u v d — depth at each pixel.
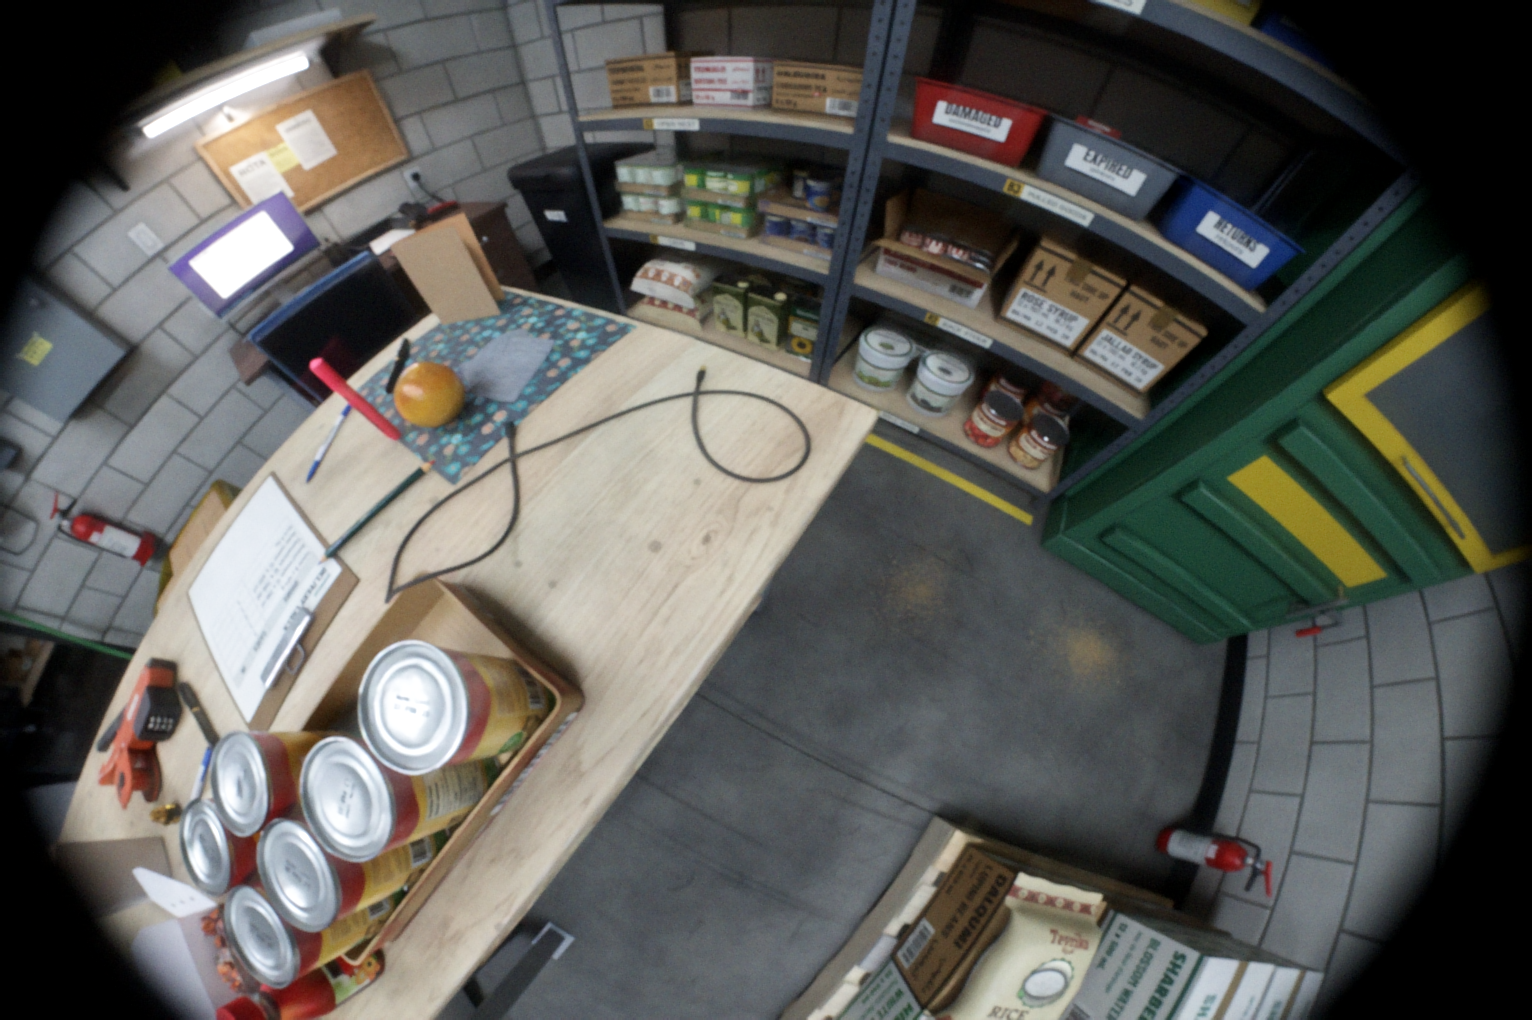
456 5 0.538
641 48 0.812
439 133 0.961
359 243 1.026
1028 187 0.546
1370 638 0.499
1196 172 0.479
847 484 1.382
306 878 0.102
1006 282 1.064
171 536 0.842
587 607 0.289
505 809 0.220
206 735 0.193
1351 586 0.500
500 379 0.387
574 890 0.804
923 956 0.553
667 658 0.274
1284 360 0.419
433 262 0.355
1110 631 1.146
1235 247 0.385
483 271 0.420
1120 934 0.404
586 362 0.402
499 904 0.185
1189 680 1.045
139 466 0.646
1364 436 0.327
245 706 0.220
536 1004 0.602
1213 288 0.463
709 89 0.685
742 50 0.752
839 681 1.097
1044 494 1.278
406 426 0.367
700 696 1.074
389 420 0.372
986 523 1.326
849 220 0.833
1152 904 0.577
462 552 0.305
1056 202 0.540
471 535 0.312
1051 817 0.886
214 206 0.485
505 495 0.330
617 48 0.824
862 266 1.035
